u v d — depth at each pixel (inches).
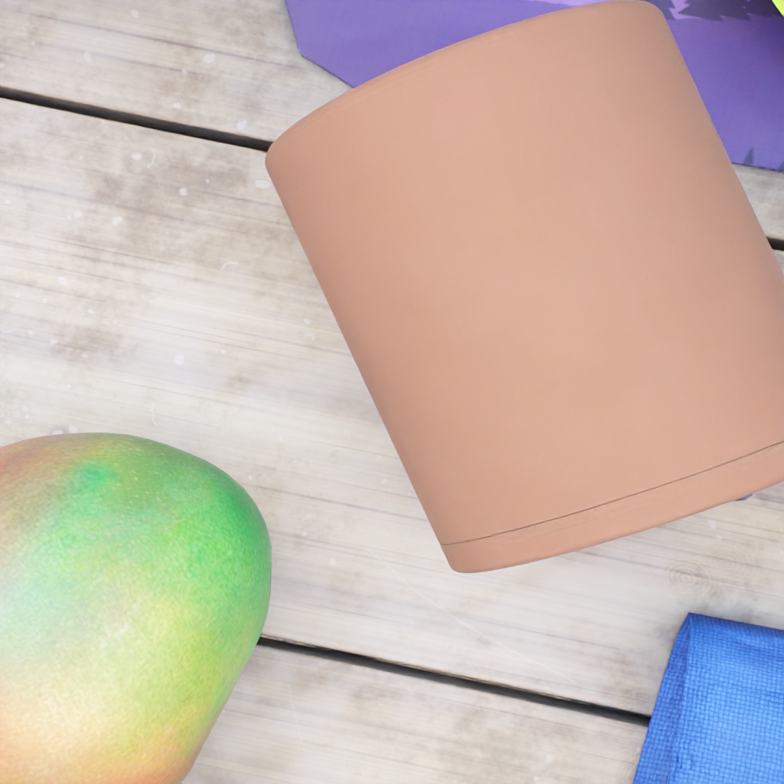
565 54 13.48
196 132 17.74
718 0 17.21
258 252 17.33
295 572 17.20
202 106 17.39
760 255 14.12
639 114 13.64
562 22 13.53
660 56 14.07
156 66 17.41
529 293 13.37
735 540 17.13
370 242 13.98
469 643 17.14
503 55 13.39
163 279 17.34
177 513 14.74
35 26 17.45
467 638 17.14
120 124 17.42
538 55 13.42
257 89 17.38
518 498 13.69
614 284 13.31
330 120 13.90
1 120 17.43
